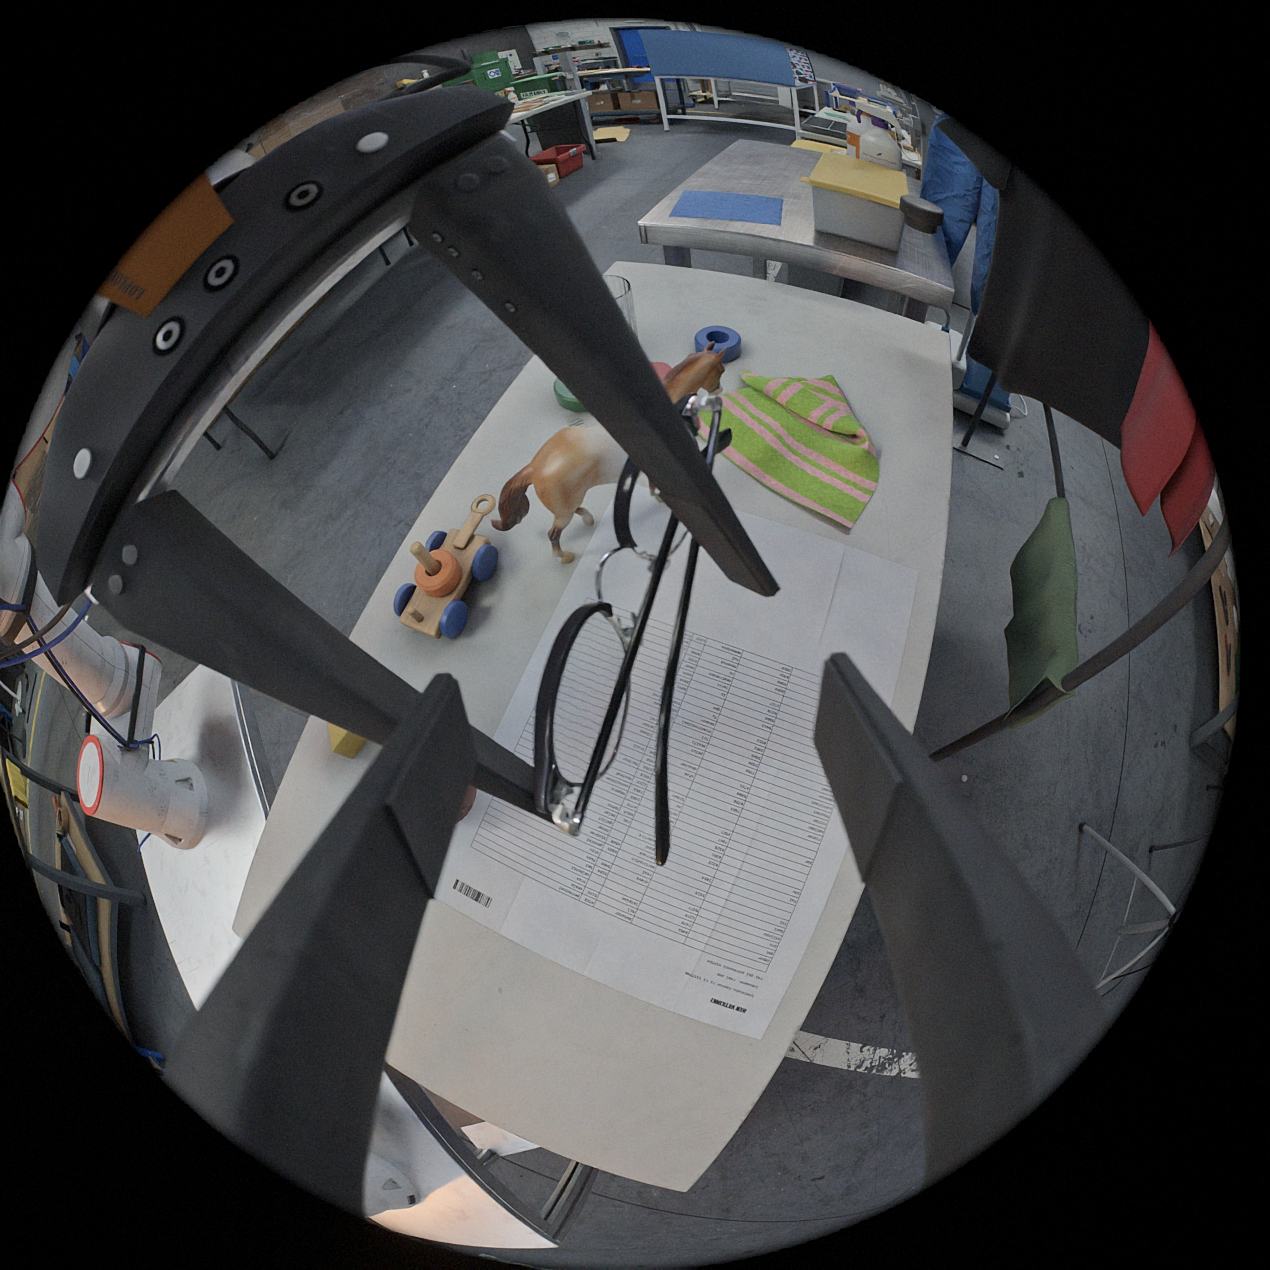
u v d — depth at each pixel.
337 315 2.415
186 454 0.081
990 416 1.434
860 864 0.071
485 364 1.912
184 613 0.078
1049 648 0.631
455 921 0.391
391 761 0.071
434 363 1.982
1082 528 1.282
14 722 1.993
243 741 0.656
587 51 3.944
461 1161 0.407
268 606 0.093
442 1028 0.355
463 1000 0.364
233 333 0.069
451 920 0.392
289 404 2.117
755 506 0.490
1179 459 0.263
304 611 0.108
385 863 0.062
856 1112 0.827
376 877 0.059
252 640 0.087
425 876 0.072
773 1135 0.844
